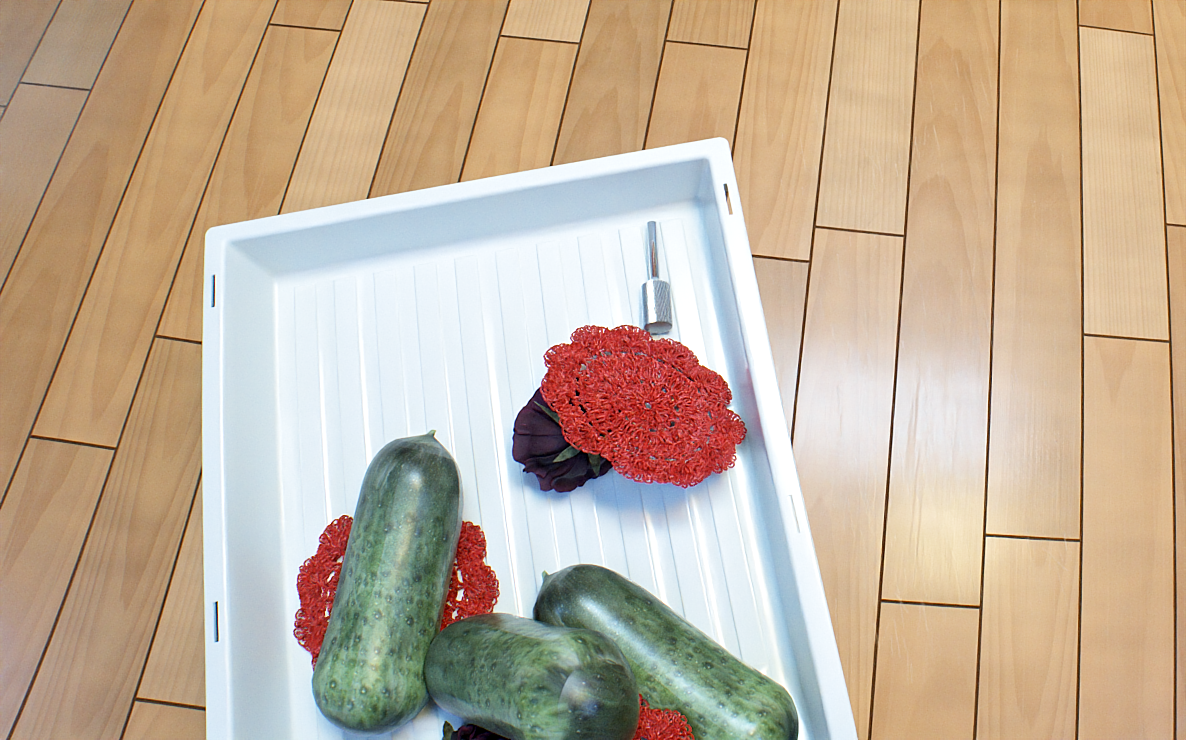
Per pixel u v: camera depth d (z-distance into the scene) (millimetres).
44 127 820
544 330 560
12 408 714
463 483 518
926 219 864
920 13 955
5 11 866
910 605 726
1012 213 874
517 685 378
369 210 531
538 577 501
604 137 869
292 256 544
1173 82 948
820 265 837
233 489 466
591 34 912
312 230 527
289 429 519
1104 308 843
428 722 464
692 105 890
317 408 525
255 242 523
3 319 743
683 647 451
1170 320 844
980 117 912
